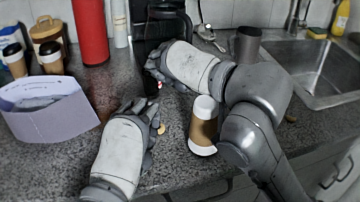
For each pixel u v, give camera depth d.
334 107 0.540
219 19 0.877
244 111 0.274
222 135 0.284
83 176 0.373
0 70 0.637
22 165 0.374
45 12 0.686
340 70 0.878
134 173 0.265
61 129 0.413
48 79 0.457
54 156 0.400
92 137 0.445
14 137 0.425
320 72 0.993
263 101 0.271
